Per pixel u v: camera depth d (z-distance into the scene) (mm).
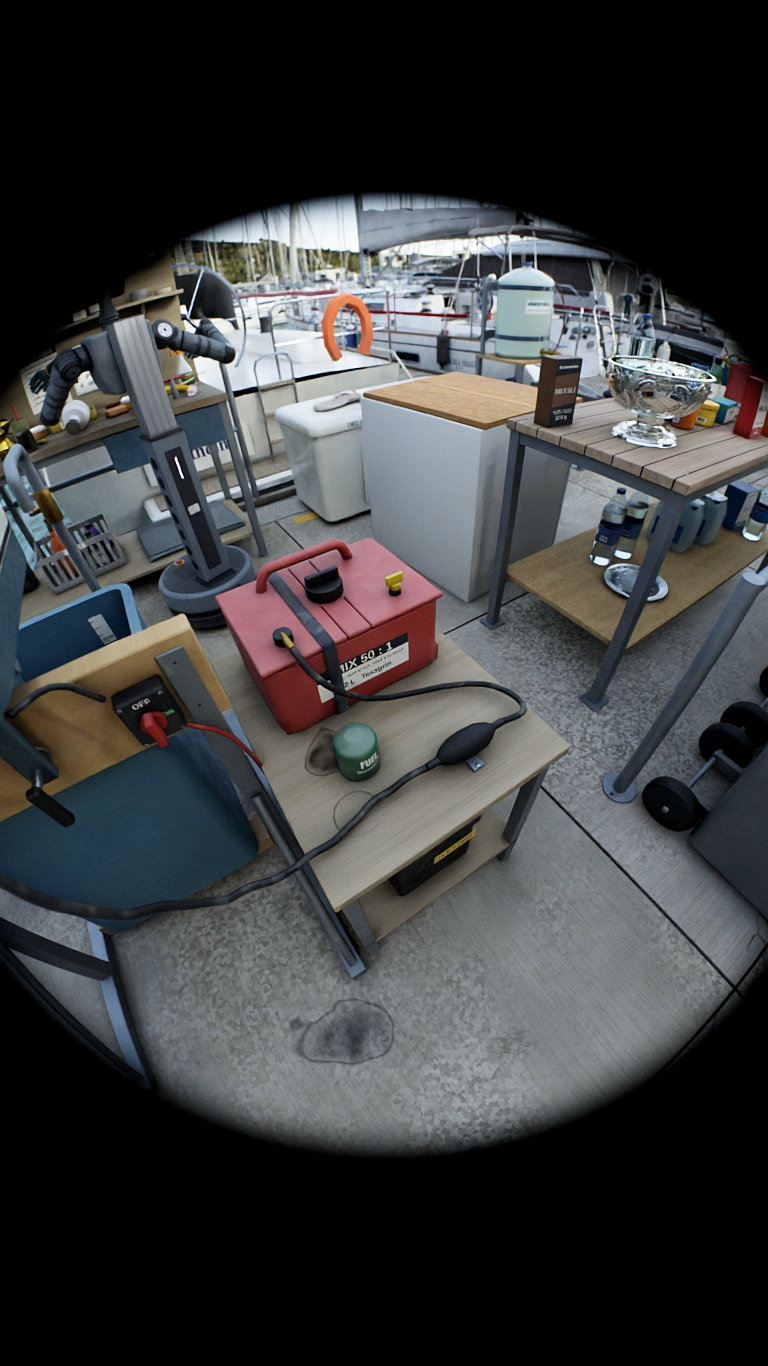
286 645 687
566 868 1145
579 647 1737
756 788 859
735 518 1812
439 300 6766
